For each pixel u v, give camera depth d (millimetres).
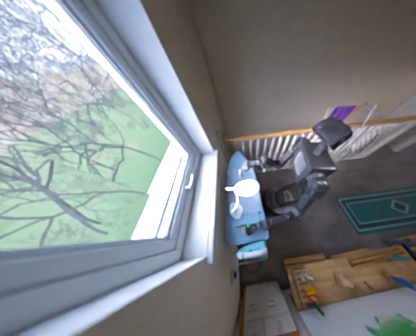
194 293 388
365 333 612
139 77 438
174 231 513
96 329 153
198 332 378
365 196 1777
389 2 1055
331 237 1454
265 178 2062
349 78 1597
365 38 1250
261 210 861
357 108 2025
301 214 716
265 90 1564
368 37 1247
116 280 274
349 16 1092
